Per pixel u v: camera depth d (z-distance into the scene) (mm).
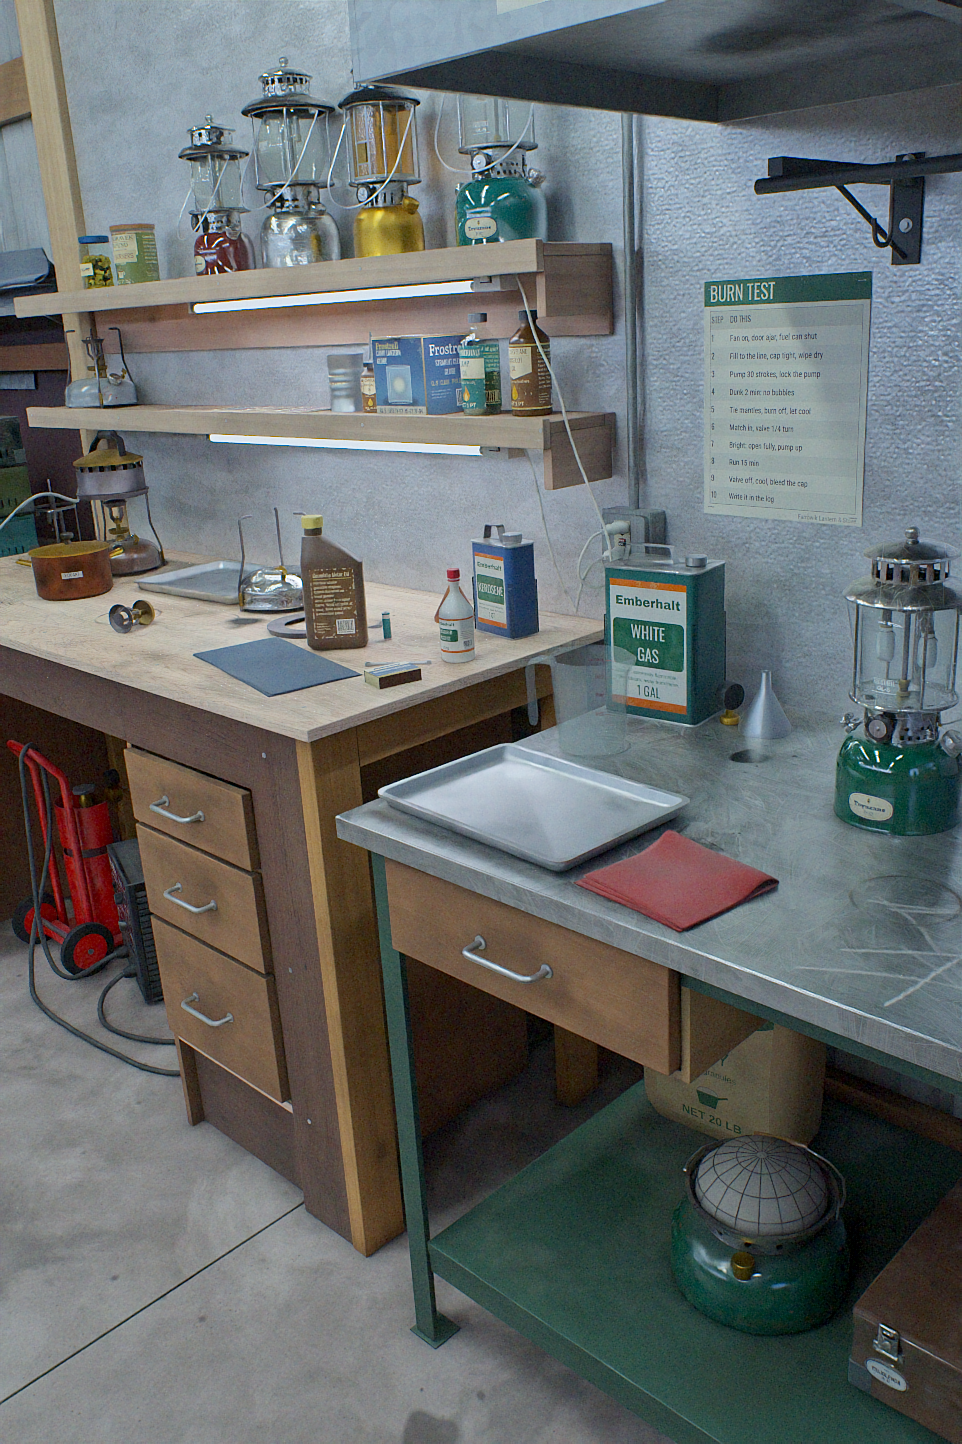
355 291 2212
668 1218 1855
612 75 1590
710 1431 1497
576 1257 1789
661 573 1845
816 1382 1556
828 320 1745
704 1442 1506
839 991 1155
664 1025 1321
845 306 1722
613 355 2027
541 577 2278
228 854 2007
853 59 1608
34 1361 1904
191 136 2439
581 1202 1899
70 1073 2654
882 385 1717
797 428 1826
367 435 2229
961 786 1486
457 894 1514
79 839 3024
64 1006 2922
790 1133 1924
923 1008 1119
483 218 1931
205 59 2550
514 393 2051
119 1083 2609
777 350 1814
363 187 2115
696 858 1417
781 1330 1620
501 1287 1741
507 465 2262
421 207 2237
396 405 2208
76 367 3207
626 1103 2130
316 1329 1939
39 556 2589
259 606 2387
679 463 1994
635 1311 1686
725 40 1449
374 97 2047
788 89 1681
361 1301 1990
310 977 1963
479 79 1428
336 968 1899
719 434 1924
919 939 1238
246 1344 1917
